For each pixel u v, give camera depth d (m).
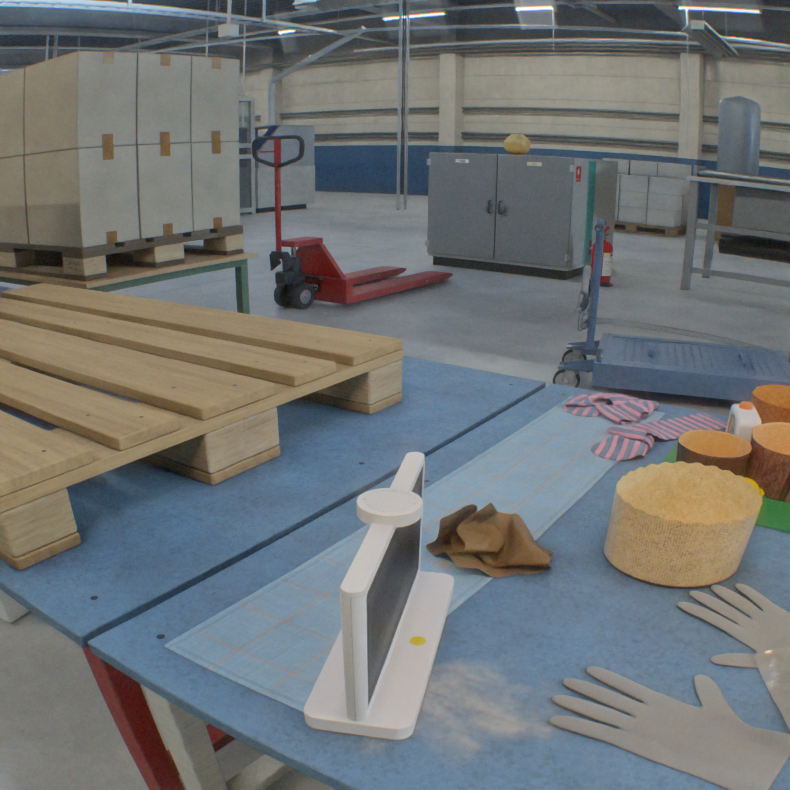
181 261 2.879
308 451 1.180
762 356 2.956
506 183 5.403
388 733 0.563
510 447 1.199
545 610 0.762
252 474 1.094
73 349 1.291
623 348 3.027
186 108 2.660
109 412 0.980
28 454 0.834
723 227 4.952
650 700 0.600
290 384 1.155
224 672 0.651
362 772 0.527
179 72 2.567
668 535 0.763
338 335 1.386
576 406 1.381
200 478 1.061
